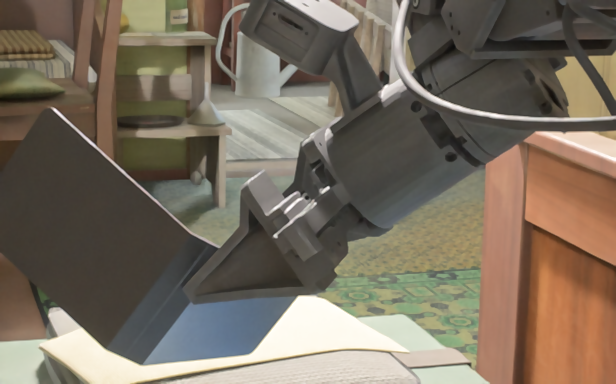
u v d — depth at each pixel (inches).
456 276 126.13
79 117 107.94
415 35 25.27
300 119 215.88
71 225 27.02
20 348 43.37
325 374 36.22
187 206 152.47
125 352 27.37
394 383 36.16
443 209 153.67
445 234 142.04
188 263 26.53
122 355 27.39
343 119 25.64
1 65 133.03
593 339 43.99
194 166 163.61
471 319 113.13
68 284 27.27
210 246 26.41
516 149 48.00
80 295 27.22
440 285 123.05
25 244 27.45
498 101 24.18
